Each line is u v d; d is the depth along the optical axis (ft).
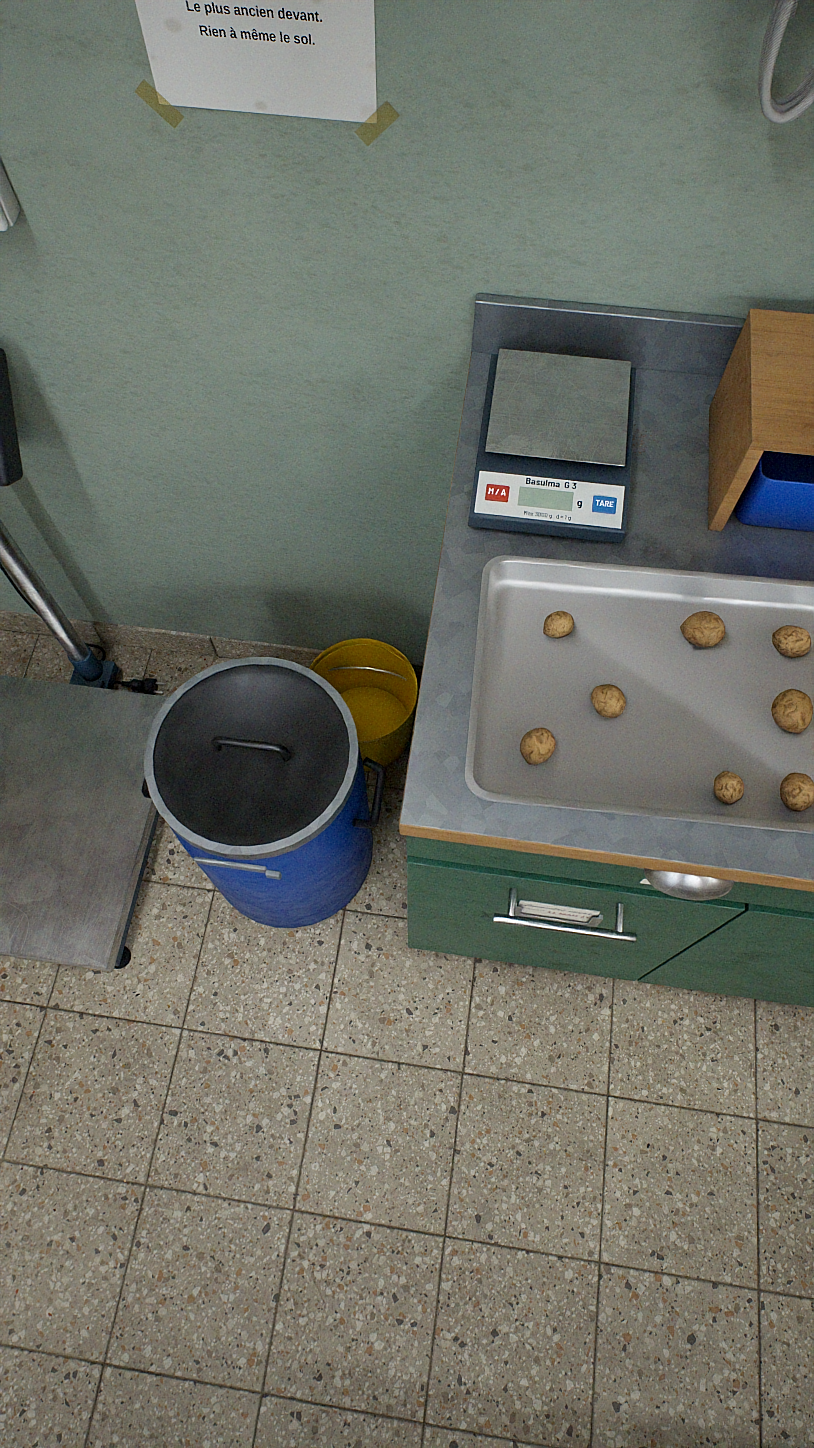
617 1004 5.305
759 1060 5.167
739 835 2.663
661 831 2.672
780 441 2.701
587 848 2.654
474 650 2.929
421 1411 4.520
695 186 2.811
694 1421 4.488
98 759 5.589
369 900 5.577
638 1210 4.869
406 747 5.992
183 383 3.928
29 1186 4.958
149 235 3.267
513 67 2.576
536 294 3.254
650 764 2.754
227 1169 4.978
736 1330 4.640
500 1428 4.487
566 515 3.024
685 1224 4.839
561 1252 4.793
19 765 5.580
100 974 5.419
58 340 3.805
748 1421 4.484
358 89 2.687
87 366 3.920
